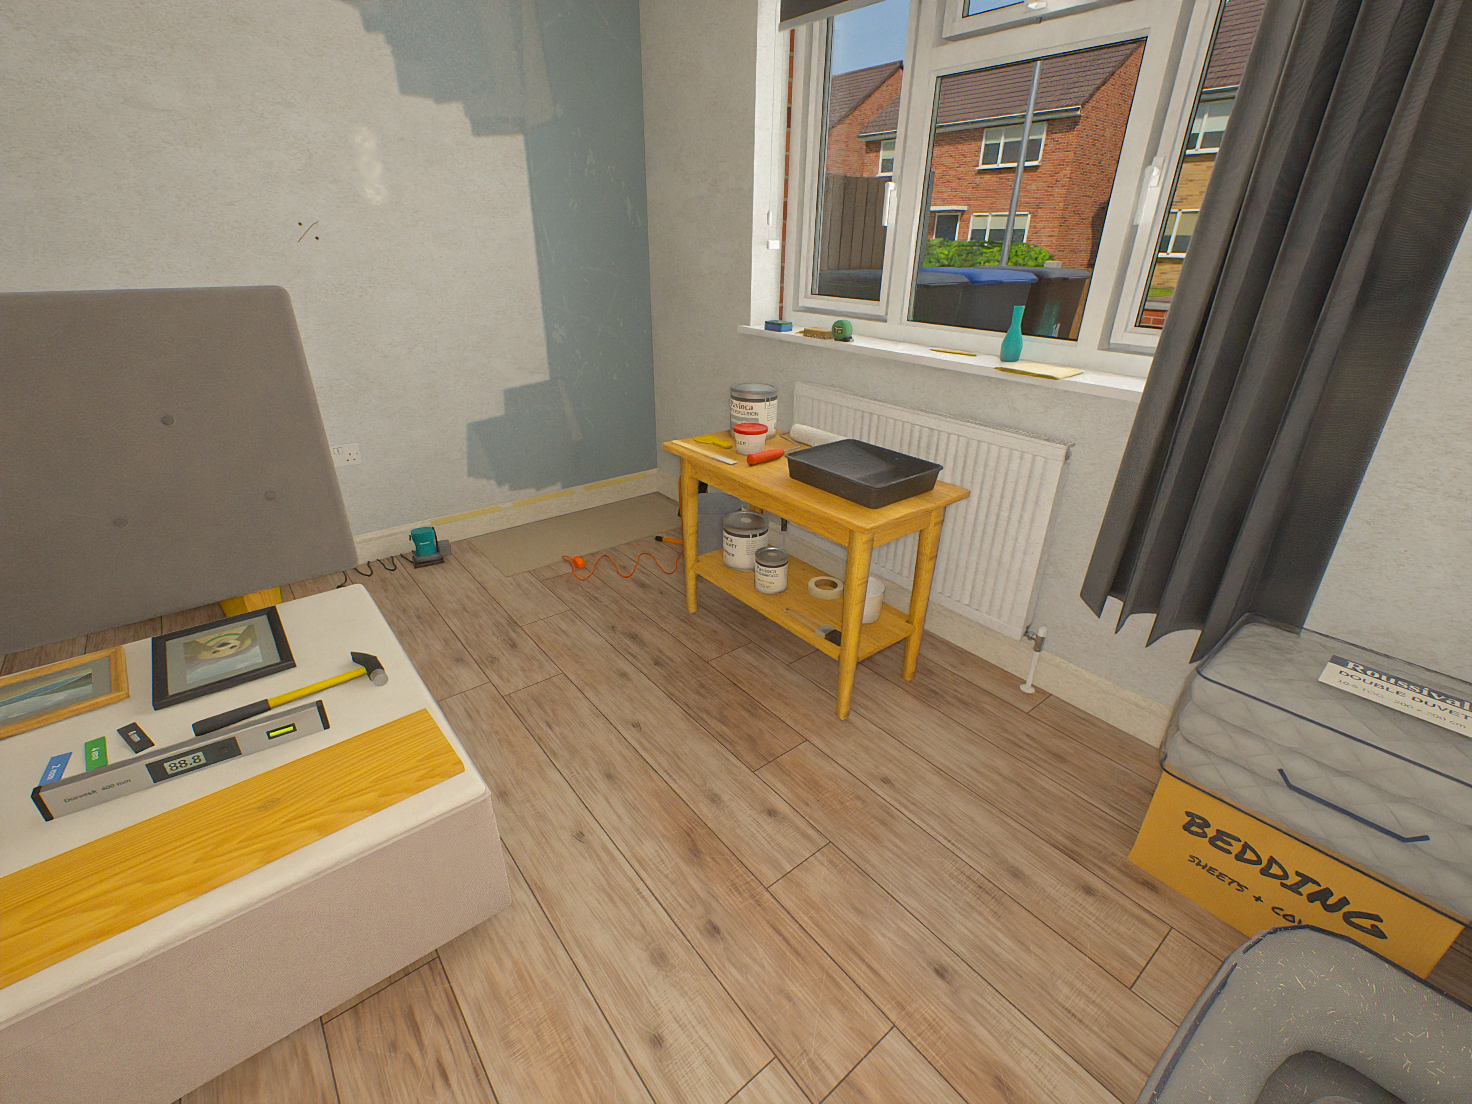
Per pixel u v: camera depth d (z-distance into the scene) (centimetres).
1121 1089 105.0
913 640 195.0
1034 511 179.3
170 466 141.4
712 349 282.5
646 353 317.2
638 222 292.0
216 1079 104.6
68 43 175.7
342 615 162.8
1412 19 107.2
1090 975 121.2
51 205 183.7
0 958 83.6
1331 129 106.6
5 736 121.4
